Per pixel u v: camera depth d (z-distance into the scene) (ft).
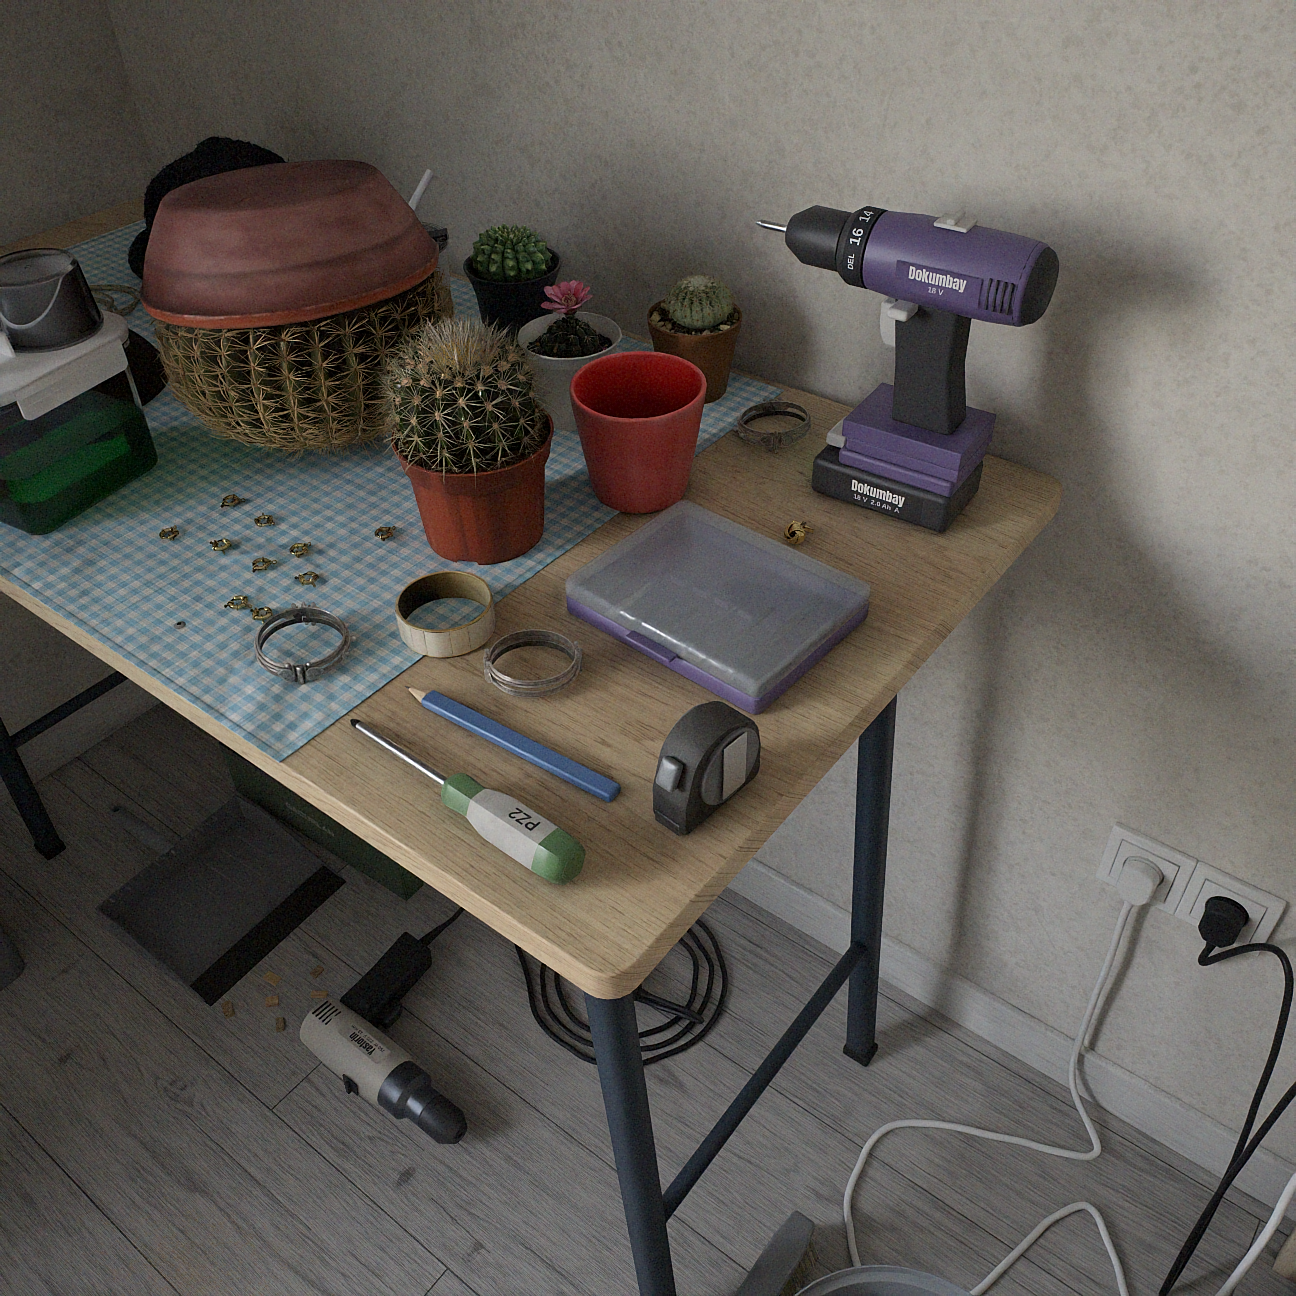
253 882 5.504
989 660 3.811
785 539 3.031
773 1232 4.287
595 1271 4.197
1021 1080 4.712
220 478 3.288
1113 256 2.888
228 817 5.725
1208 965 3.929
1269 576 3.078
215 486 3.258
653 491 3.059
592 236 3.892
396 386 2.775
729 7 3.162
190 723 6.326
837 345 3.525
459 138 4.027
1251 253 2.694
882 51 2.970
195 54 4.664
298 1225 4.336
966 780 4.168
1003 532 3.037
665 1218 3.608
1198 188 2.690
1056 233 2.944
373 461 3.341
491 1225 4.323
